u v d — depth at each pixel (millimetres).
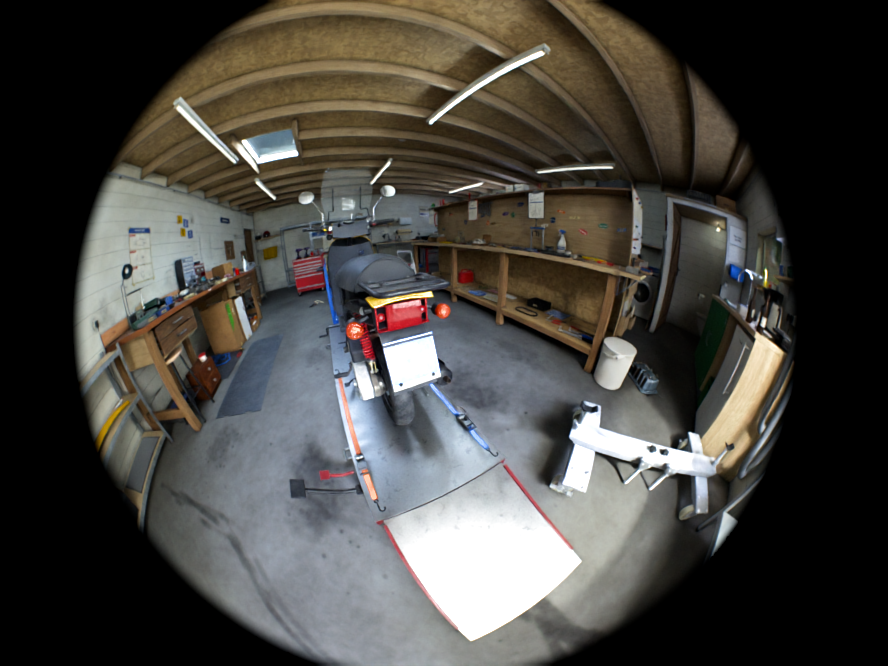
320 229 1205
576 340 1566
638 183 2030
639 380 1172
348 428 923
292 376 1540
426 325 2483
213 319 1607
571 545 367
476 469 721
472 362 1755
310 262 3932
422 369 584
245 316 2164
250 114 671
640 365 1247
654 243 2199
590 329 1743
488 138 2161
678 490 297
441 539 468
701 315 1387
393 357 548
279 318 2878
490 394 1380
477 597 251
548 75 653
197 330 1639
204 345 1770
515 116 1332
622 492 513
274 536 385
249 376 1455
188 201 1137
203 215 1638
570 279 2009
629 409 998
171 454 402
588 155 1929
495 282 3140
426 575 339
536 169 3123
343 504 656
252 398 1206
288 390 1369
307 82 649
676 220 1340
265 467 725
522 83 860
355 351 881
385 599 253
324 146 1966
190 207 1228
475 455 788
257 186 2400
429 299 3423
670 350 1516
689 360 1235
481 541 459
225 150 850
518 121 1565
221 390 1204
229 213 2584
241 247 3397
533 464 841
